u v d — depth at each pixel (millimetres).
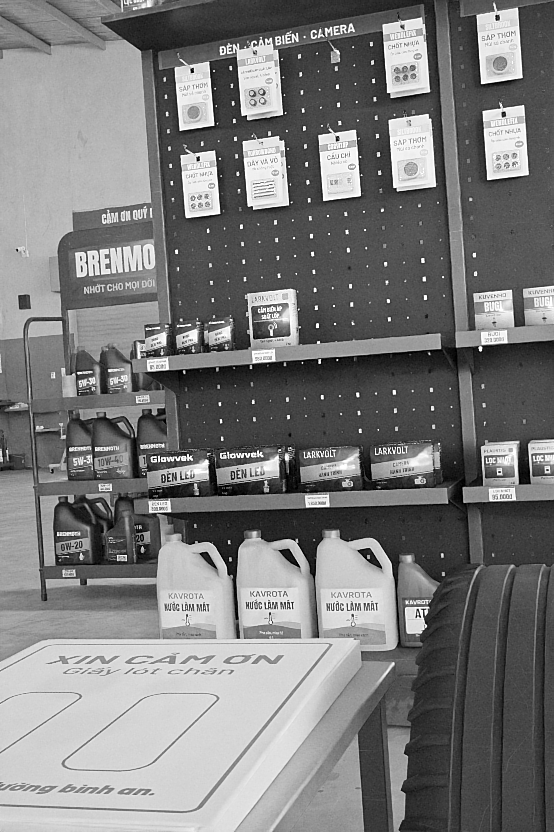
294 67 2890
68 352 4775
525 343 2726
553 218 2694
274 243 2924
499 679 842
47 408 4414
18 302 15800
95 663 1104
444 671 857
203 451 2678
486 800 773
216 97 2962
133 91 15226
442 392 2796
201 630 2690
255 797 766
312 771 828
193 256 2999
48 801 718
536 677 835
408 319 2817
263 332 2669
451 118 2744
